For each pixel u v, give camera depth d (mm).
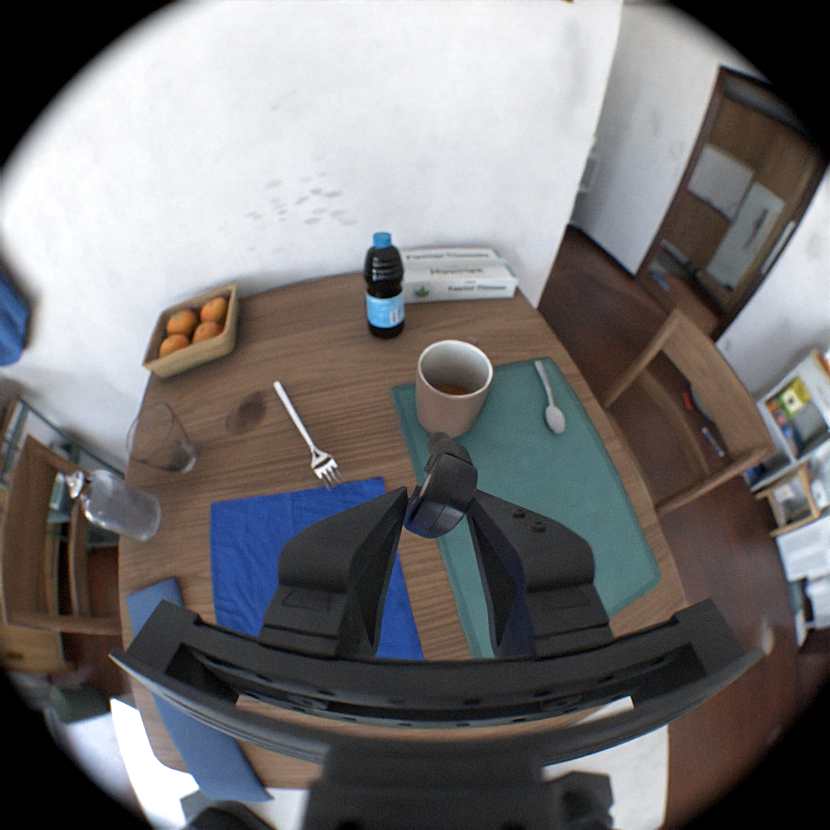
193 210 349
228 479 335
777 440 1013
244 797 117
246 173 338
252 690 54
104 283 357
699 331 457
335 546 72
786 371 896
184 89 169
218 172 315
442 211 505
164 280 429
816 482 626
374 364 437
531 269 677
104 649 568
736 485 1072
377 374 427
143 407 384
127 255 346
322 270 553
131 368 552
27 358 336
